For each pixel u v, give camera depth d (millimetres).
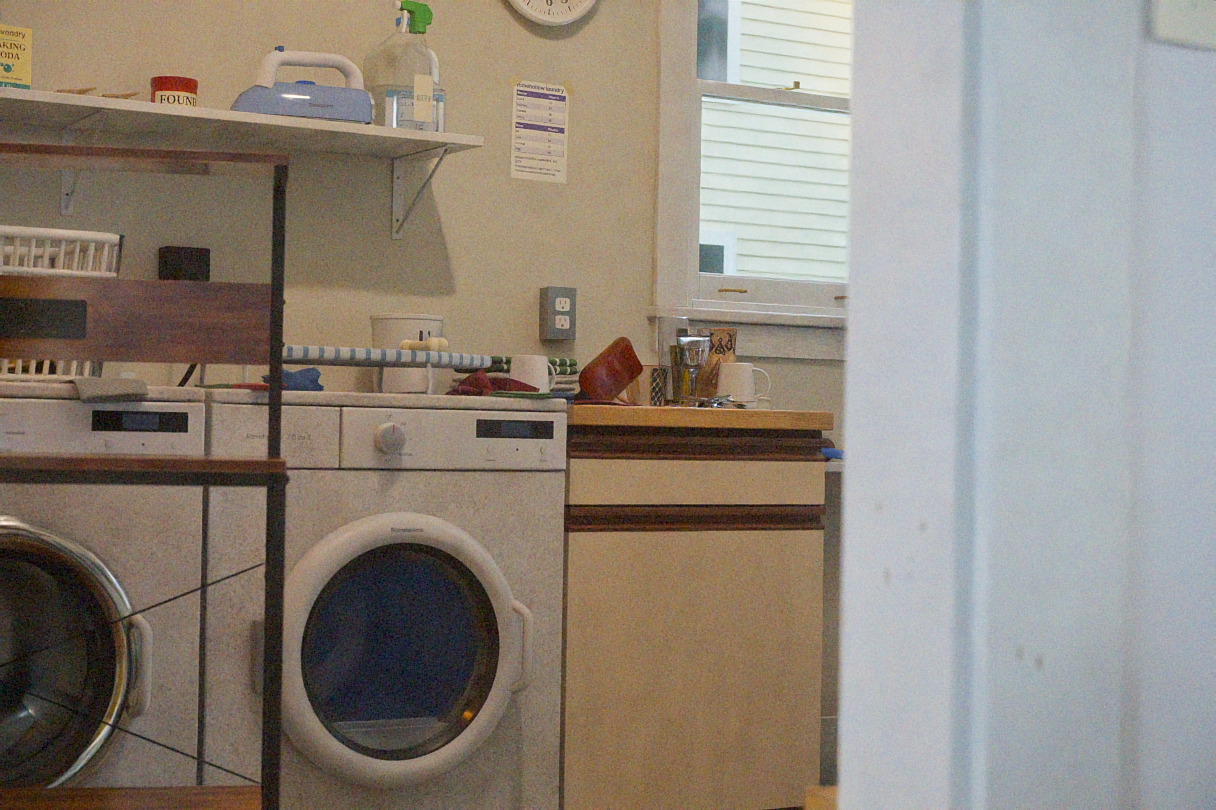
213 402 3378
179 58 4011
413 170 4273
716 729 3945
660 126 4570
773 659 4015
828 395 4833
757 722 3995
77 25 3906
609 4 4523
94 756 3180
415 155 4171
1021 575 1348
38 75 3867
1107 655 1388
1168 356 1444
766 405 4562
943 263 1356
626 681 3839
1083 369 1377
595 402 3829
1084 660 1377
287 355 3568
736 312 4643
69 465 2391
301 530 3454
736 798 3969
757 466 3997
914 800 1369
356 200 4206
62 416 3199
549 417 3698
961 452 1344
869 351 1422
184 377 3927
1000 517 1339
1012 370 1344
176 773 3298
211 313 2819
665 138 4577
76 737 3190
